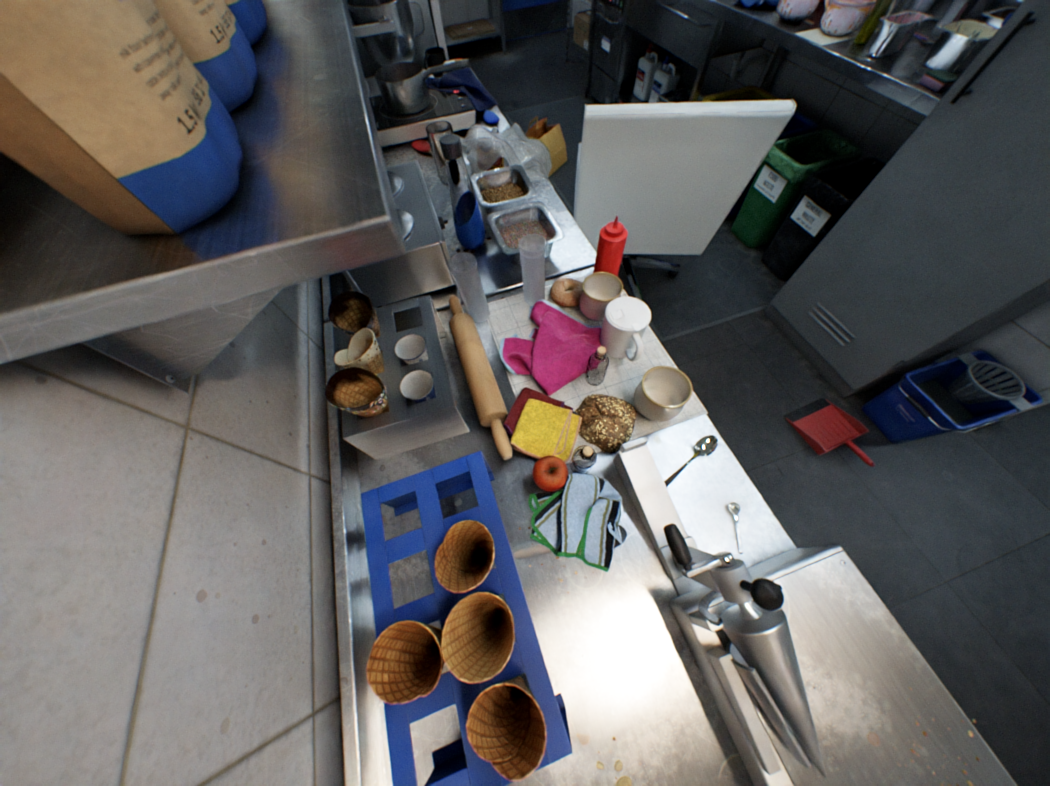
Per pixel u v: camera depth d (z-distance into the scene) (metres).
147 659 0.247
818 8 1.607
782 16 1.526
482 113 1.264
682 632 0.466
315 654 0.409
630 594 0.491
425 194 0.787
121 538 0.255
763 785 0.339
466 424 0.636
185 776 0.246
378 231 0.196
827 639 0.381
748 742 0.347
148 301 0.187
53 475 0.228
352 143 0.236
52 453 0.232
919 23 1.235
